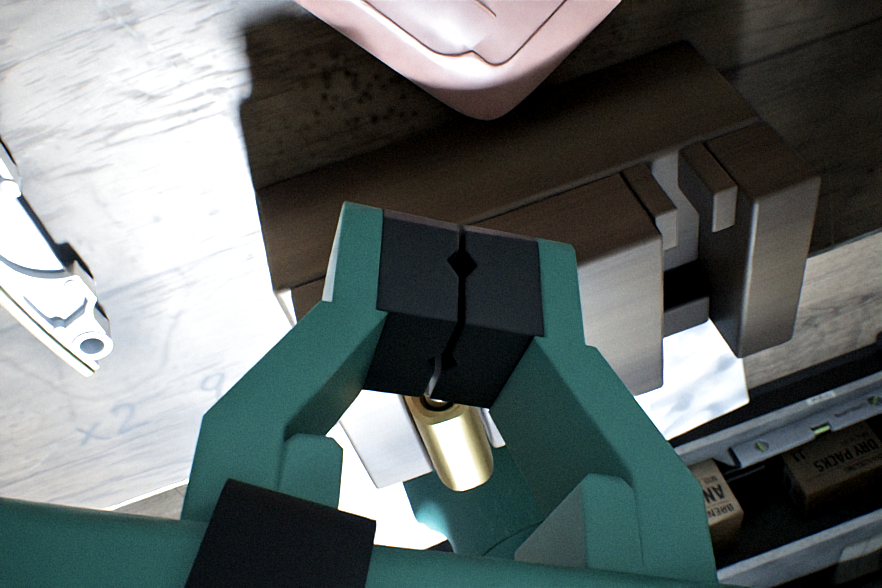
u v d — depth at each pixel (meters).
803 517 2.164
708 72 0.210
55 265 0.214
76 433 0.271
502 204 0.196
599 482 0.084
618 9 0.211
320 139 0.215
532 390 0.098
